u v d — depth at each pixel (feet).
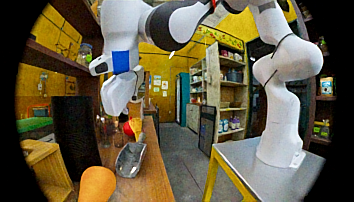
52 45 4.865
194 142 7.123
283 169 0.557
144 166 0.790
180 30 0.476
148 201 0.432
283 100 0.660
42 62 0.562
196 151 5.806
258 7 0.622
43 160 0.280
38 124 0.434
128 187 0.520
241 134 5.159
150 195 0.481
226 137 5.834
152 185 0.572
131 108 1.767
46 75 4.447
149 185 0.569
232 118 5.880
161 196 0.480
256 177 0.588
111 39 0.529
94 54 1.602
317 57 0.329
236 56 4.689
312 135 1.449
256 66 0.992
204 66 8.243
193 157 5.140
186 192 2.753
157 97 12.534
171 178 3.507
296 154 0.550
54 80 5.893
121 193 0.455
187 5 0.435
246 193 0.526
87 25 1.195
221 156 1.061
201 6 0.493
